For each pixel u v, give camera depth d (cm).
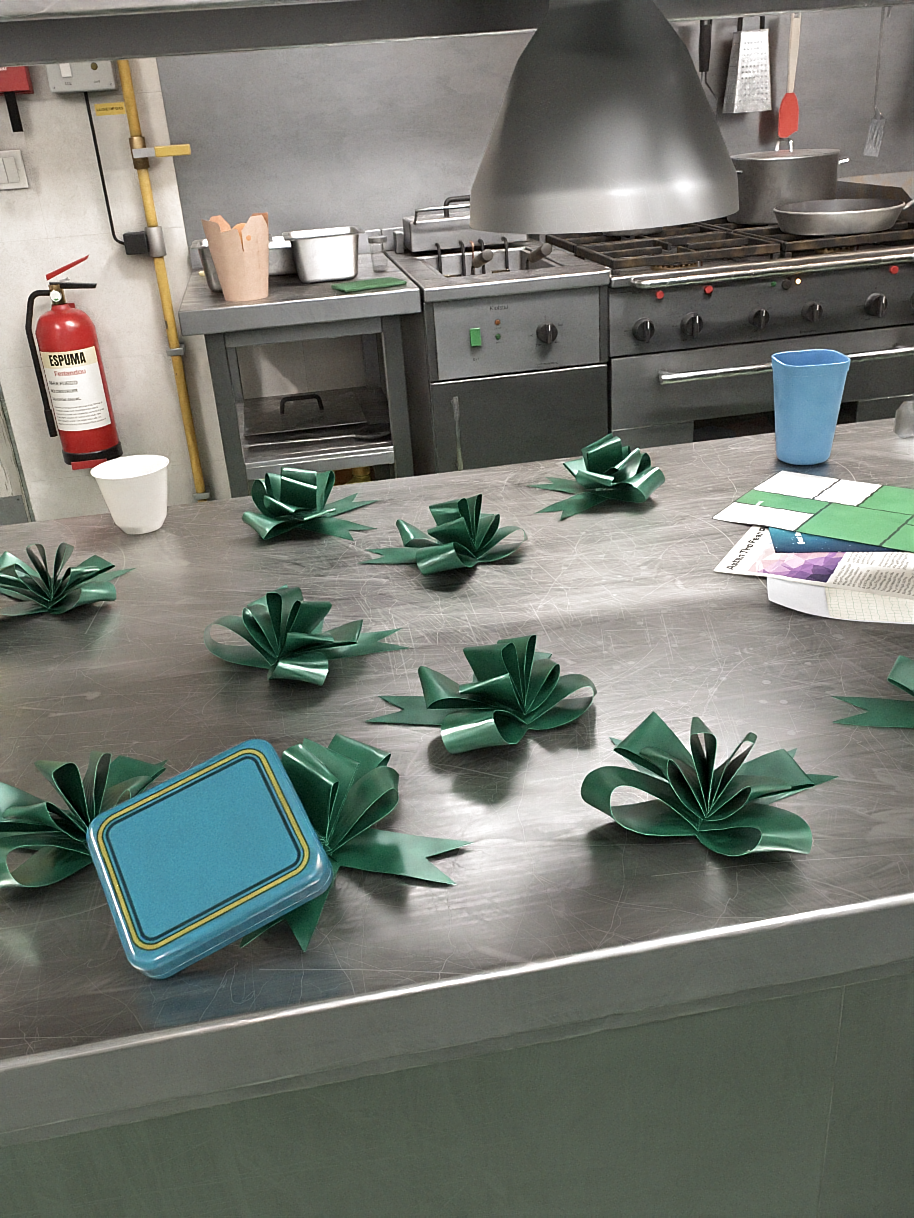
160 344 286.0
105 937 49.9
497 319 226.9
